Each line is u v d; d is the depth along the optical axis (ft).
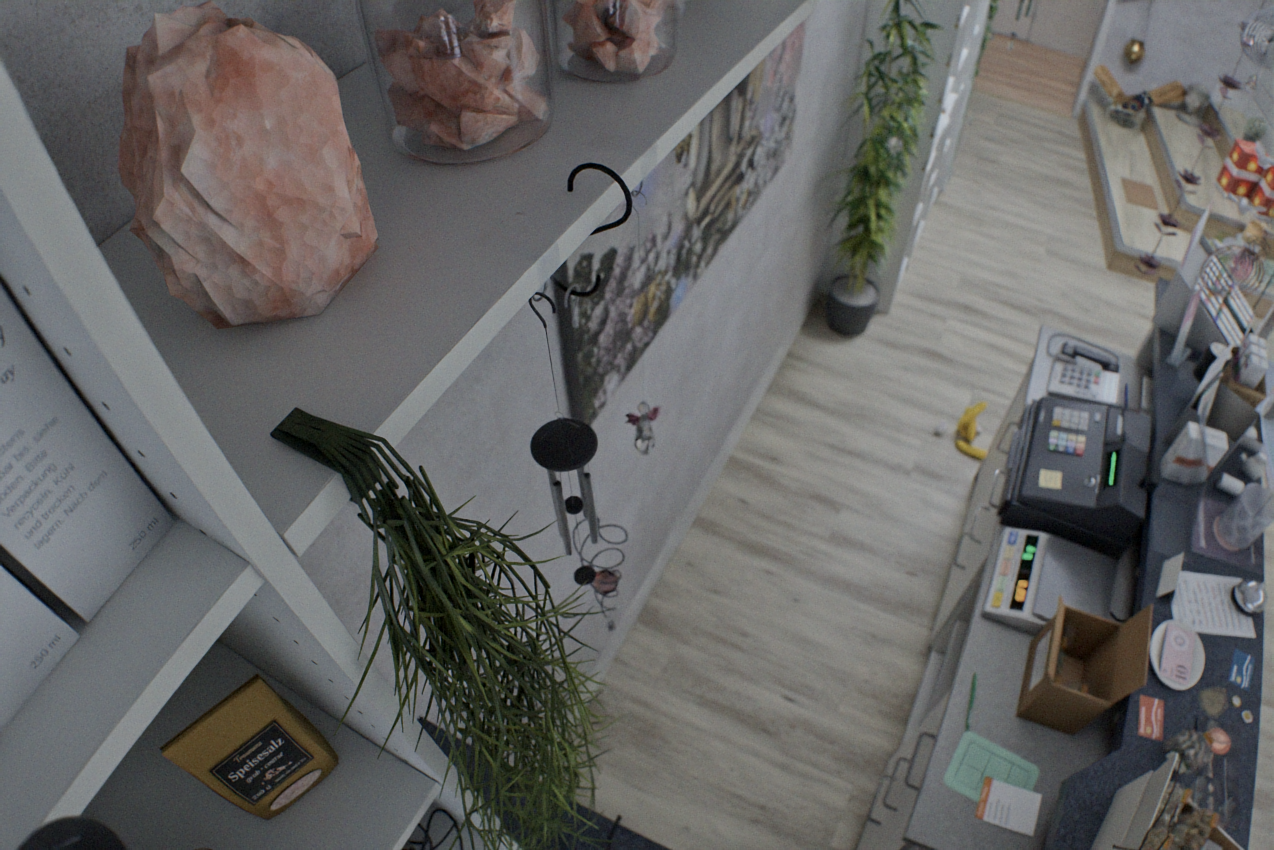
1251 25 5.189
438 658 1.509
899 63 8.763
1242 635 4.538
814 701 7.798
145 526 1.131
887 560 8.857
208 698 2.297
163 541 1.168
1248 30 5.230
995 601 5.392
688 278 5.728
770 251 8.210
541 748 2.030
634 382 5.806
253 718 1.824
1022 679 5.131
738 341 8.303
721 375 8.145
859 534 9.096
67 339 0.813
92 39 1.498
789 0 2.618
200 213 1.227
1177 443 5.269
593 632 7.185
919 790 4.722
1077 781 4.034
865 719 7.650
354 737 2.232
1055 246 12.797
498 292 1.542
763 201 7.275
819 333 11.333
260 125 1.224
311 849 2.008
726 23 2.456
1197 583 4.822
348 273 1.504
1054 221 13.305
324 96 1.287
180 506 1.125
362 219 1.503
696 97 2.084
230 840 2.009
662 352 6.148
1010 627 5.396
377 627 3.686
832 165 9.652
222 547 1.162
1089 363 7.020
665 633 8.337
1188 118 14.123
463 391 3.681
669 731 7.635
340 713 2.093
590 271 4.203
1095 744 4.783
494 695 1.602
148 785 2.098
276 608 1.324
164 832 2.008
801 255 9.780
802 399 10.493
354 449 1.246
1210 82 13.787
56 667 1.017
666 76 2.176
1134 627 4.513
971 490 9.467
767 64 5.620
